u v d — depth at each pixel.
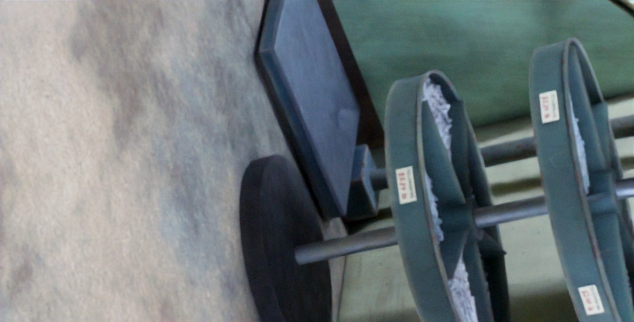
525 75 4.872
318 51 4.661
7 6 3.062
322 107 4.584
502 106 4.941
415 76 4.014
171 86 3.743
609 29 4.757
